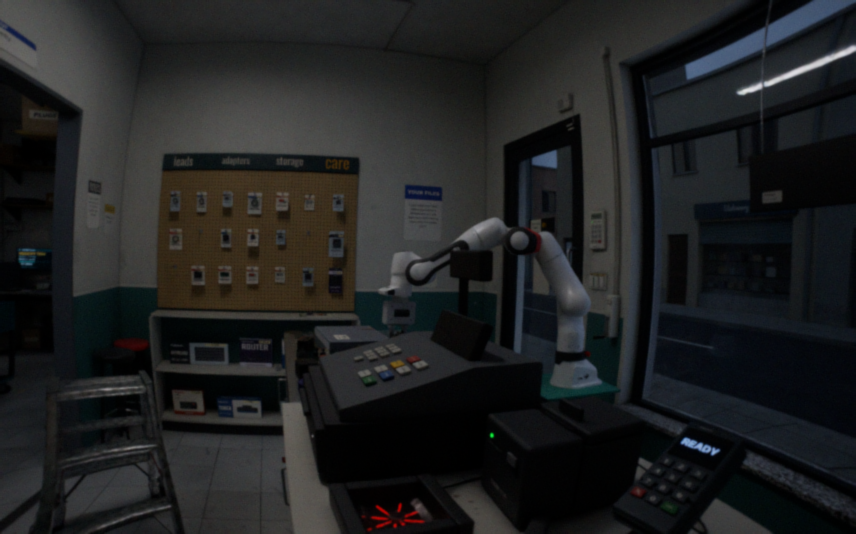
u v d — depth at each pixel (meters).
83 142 2.070
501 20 2.758
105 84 2.258
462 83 3.565
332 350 1.600
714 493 0.368
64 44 1.819
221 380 3.092
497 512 0.550
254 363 3.052
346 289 3.327
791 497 1.168
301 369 1.177
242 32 2.881
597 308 2.272
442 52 3.400
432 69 3.488
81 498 1.770
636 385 2.036
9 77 1.576
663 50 1.750
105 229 2.530
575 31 2.334
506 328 3.310
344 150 3.313
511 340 3.263
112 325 2.674
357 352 0.942
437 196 3.524
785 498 1.180
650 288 2.017
